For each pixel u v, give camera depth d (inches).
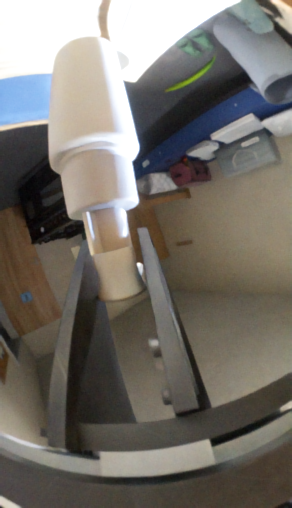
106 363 2.33
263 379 42.64
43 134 47.24
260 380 42.90
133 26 5.45
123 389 2.67
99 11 3.32
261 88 21.57
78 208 2.34
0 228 87.27
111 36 6.05
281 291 83.23
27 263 96.79
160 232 140.85
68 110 1.98
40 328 101.36
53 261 113.12
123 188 2.45
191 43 23.58
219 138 51.63
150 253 2.59
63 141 2.06
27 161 57.95
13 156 49.17
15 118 8.82
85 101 1.98
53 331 106.51
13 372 48.01
